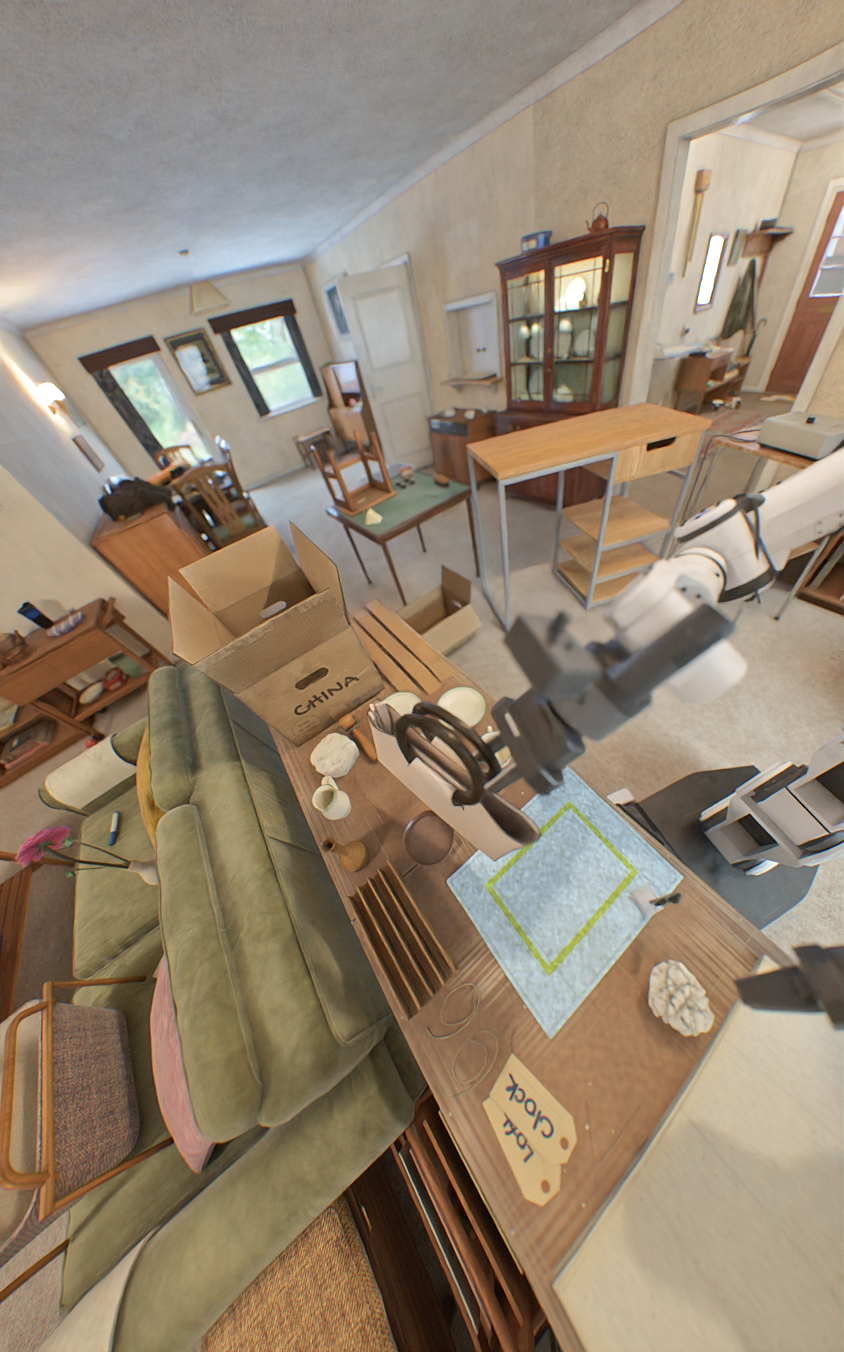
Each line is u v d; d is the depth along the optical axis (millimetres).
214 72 1067
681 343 3561
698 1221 316
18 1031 607
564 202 1852
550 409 2506
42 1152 455
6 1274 727
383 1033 626
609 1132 388
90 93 998
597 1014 470
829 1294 272
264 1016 489
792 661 1580
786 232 3316
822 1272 280
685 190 2480
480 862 636
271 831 752
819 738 1319
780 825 678
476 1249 586
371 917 578
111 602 1898
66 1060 573
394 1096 529
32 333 3167
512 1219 352
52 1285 707
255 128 1438
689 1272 295
